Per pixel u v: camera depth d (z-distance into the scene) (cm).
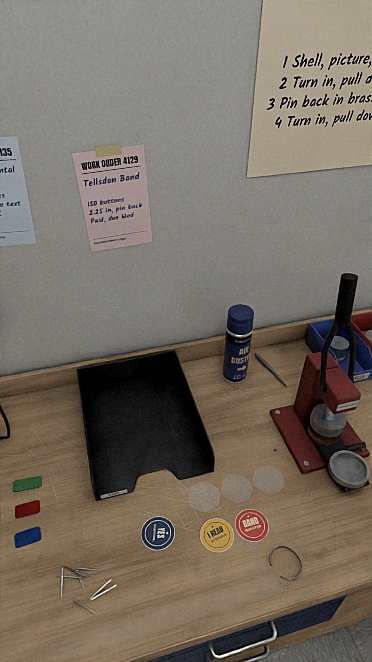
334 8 78.7
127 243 97.8
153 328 115.8
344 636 147.2
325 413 95.7
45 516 88.9
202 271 108.3
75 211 90.0
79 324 108.5
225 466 97.6
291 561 82.1
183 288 110.1
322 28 80.3
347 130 94.5
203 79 80.7
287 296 121.6
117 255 99.1
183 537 85.6
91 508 90.2
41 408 110.4
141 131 83.6
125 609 76.0
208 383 116.8
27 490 93.3
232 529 86.8
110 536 85.8
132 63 76.0
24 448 101.4
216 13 74.6
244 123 87.9
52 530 86.7
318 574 80.3
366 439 103.0
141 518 88.6
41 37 70.2
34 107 76.2
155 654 72.2
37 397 113.2
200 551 83.6
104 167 85.9
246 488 93.5
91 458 96.9
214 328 121.8
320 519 88.3
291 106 87.9
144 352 117.4
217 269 109.2
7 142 78.5
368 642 145.9
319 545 84.3
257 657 85.3
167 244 100.8
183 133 85.9
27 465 97.9
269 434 104.2
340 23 80.5
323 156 96.9
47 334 107.8
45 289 99.7
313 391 96.9
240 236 104.8
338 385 89.2
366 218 111.6
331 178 101.4
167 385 115.8
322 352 86.9
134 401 111.6
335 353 120.2
